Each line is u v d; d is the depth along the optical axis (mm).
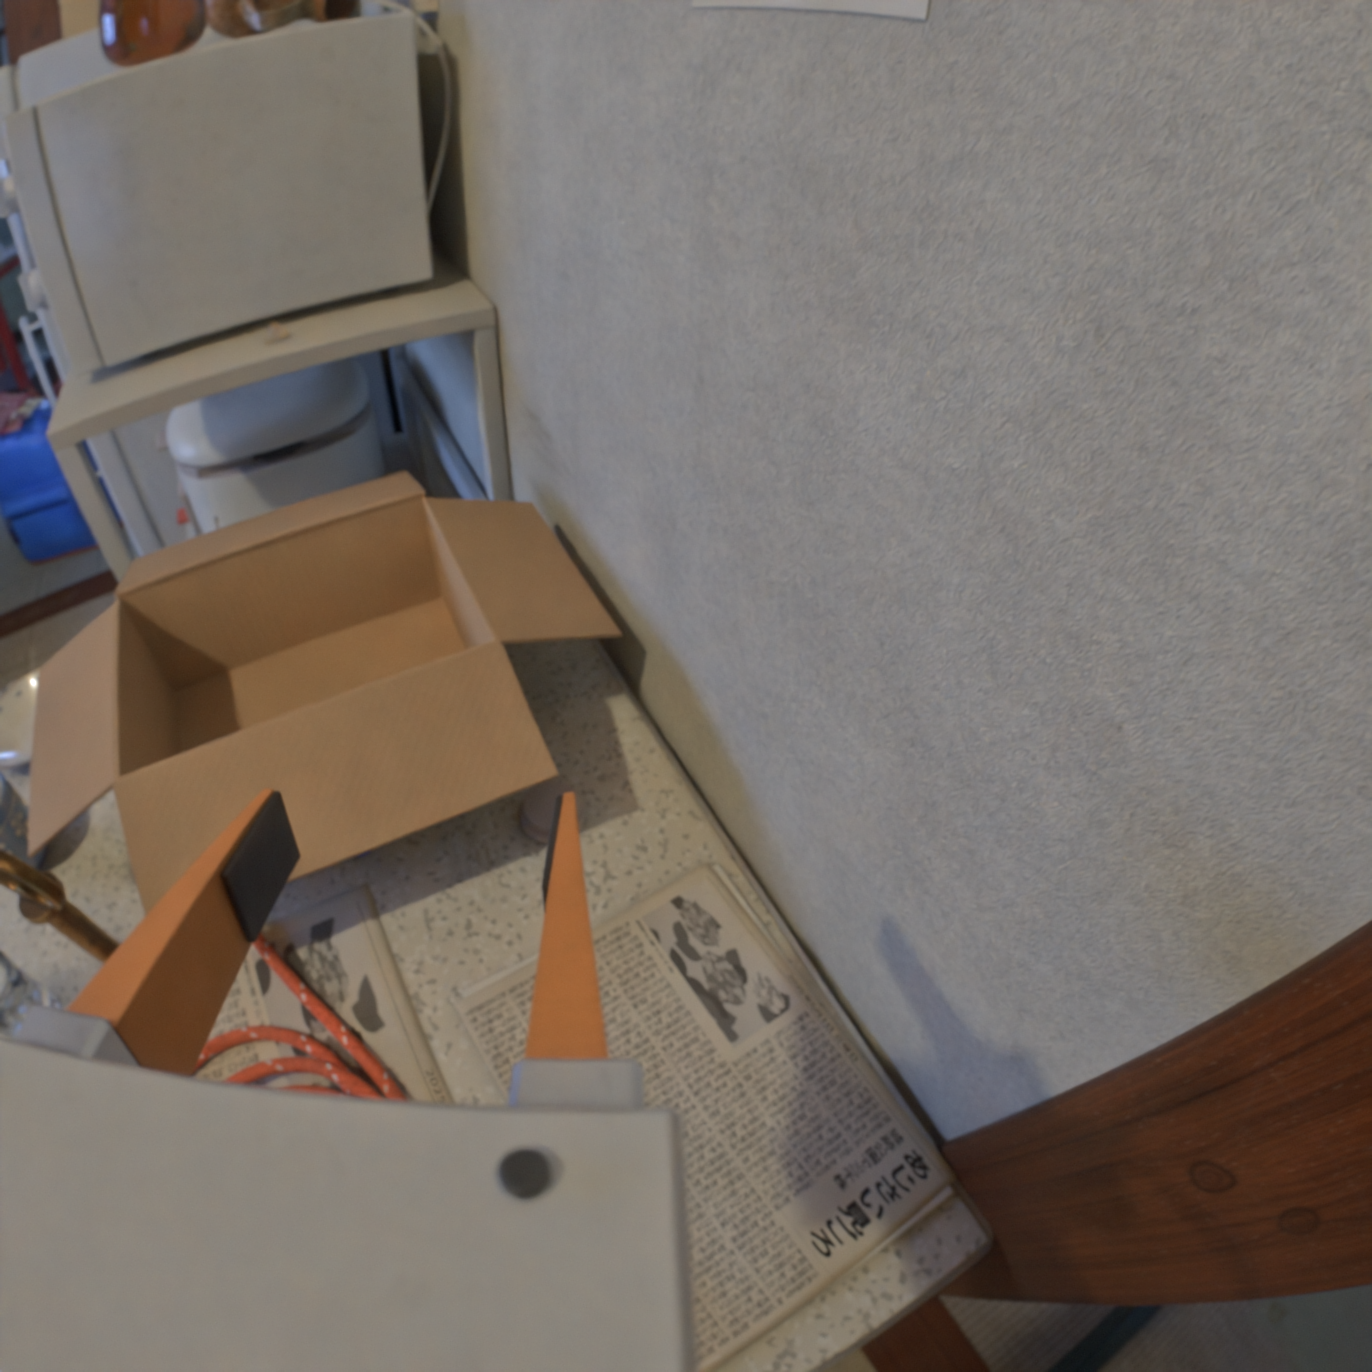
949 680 289
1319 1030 168
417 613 655
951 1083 390
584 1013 116
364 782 426
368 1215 67
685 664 524
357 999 442
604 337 452
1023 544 232
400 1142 76
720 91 262
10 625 1513
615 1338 58
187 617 534
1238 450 155
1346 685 148
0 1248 50
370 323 588
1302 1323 787
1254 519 158
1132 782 223
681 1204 73
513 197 501
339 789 421
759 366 322
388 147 514
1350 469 130
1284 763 171
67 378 529
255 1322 54
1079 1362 801
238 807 400
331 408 889
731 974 476
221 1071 397
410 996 449
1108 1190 276
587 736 594
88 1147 66
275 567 552
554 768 460
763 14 220
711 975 474
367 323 588
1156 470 179
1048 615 233
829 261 256
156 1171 66
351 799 420
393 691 450
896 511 281
